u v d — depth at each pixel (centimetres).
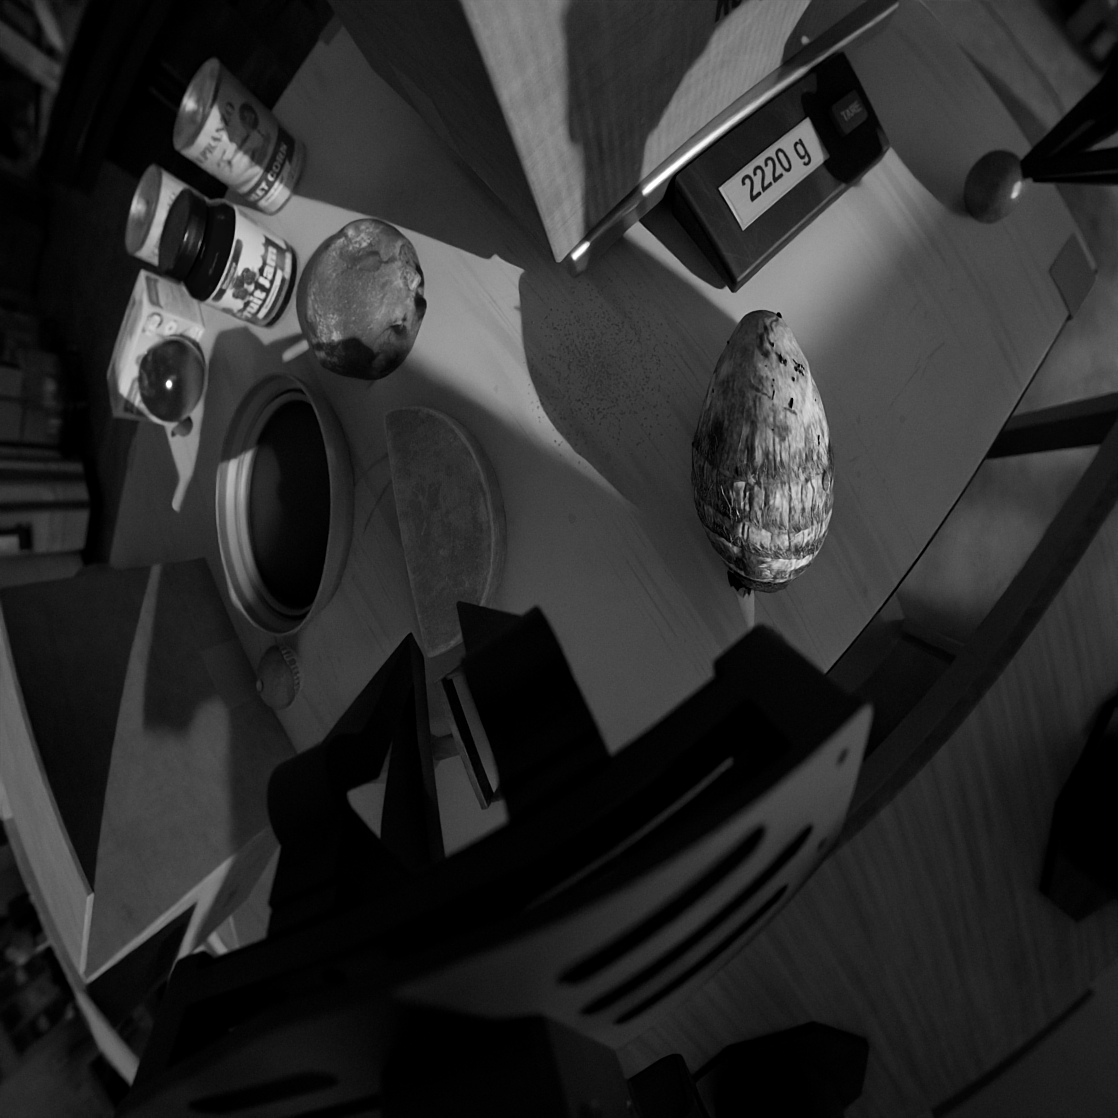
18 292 207.2
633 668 24.5
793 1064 21.2
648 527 23.6
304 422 27.3
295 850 5.8
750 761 6.1
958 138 15.8
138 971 14.6
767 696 5.4
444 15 7.0
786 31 12.9
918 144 16.8
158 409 25.2
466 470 22.4
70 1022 127.7
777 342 13.3
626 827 5.4
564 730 6.3
